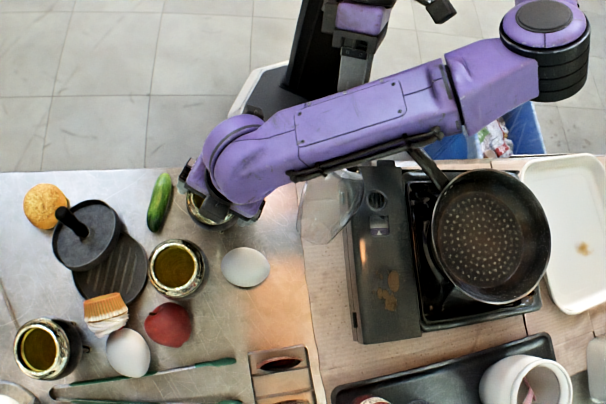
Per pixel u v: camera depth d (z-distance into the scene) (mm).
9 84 1063
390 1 441
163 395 493
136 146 1270
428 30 2111
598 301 894
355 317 635
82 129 1180
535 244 740
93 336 470
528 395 662
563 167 1026
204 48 1516
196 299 572
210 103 1462
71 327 406
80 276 487
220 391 538
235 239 636
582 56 402
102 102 1245
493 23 2362
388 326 614
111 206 548
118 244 534
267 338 605
